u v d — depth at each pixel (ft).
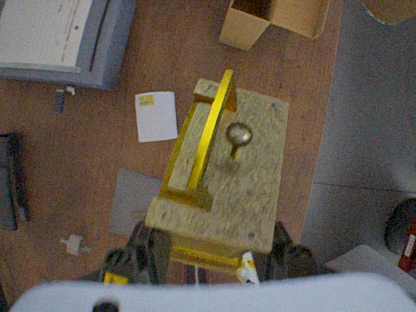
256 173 0.316
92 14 0.802
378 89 5.075
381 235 5.795
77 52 0.812
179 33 1.137
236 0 1.181
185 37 1.149
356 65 4.824
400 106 5.337
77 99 1.034
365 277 0.180
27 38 0.729
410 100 5.414
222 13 1.180
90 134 1.083
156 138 1.020
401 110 5.364
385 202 5.638
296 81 1.358
